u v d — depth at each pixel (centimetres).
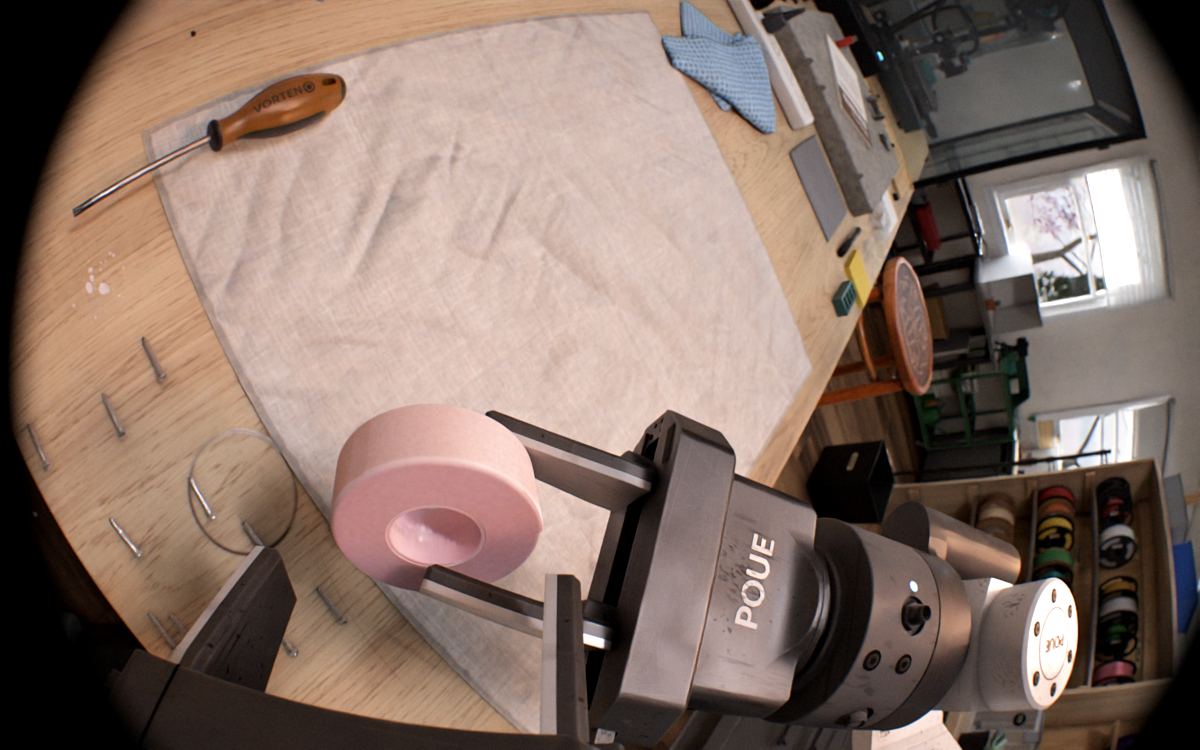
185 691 6.2
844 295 80.2
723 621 16.8
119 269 19.3
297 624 24.6
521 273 39.5
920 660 17.2
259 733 6.1
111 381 18.7
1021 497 204.4
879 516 227.4
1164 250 218.8
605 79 49.3
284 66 26.8
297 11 27.1
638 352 47.5
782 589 18.2
